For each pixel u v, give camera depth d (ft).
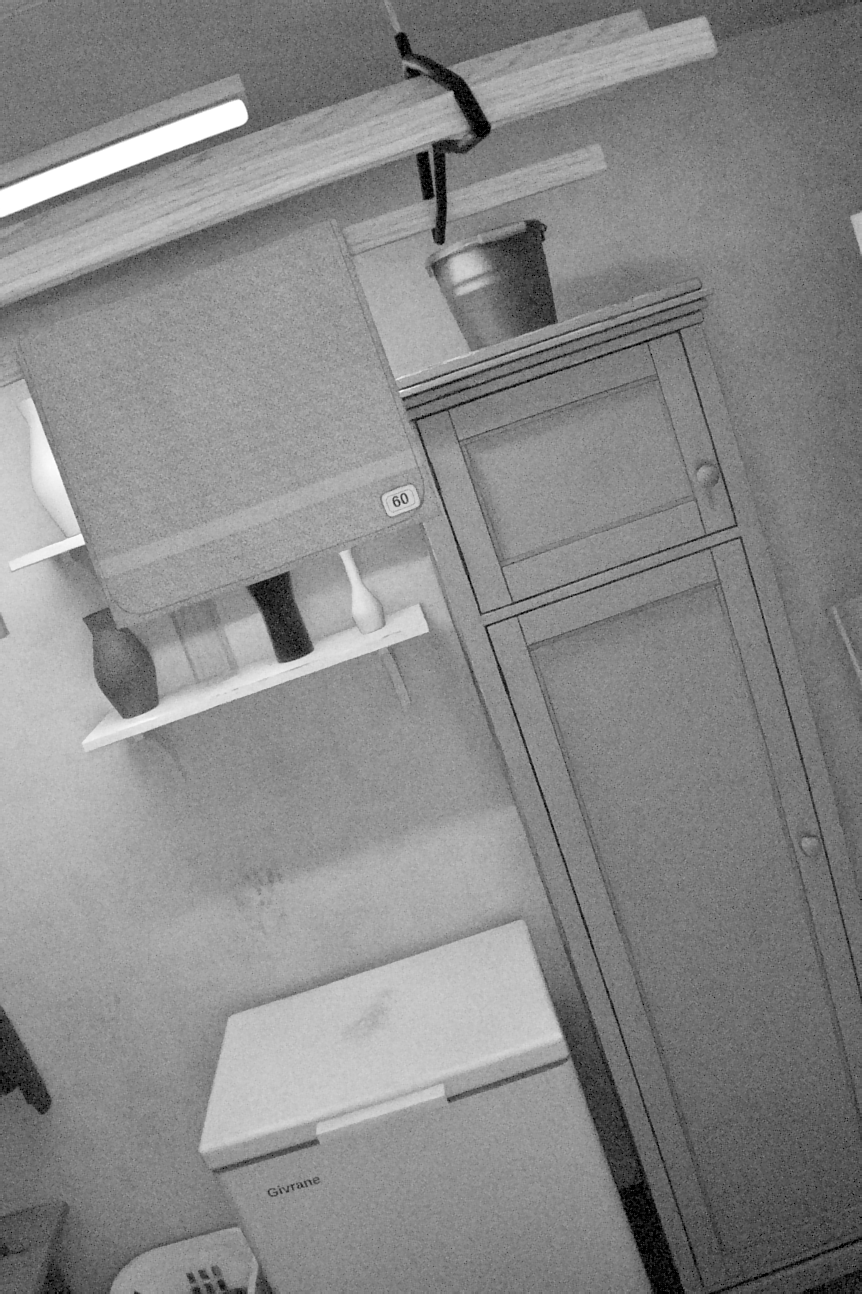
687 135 7.260
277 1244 6.526
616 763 6.322
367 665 7.863
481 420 5.898
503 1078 6.355
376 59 5.407
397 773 8.022
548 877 6.403
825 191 7.365
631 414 5.953
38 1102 8.108
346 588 7.753
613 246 7.386
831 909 6.530
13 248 3.016
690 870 6.469
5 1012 8.257
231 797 8.003
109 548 4.031
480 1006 6.914
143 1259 8.455
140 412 3.971
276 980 8.291
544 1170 6.499
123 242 2.627
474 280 6.168
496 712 6.202
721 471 6.015
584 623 6.131
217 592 4.100
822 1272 7.036
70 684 7.796
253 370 3.970
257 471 4.011
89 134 4.943
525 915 8.275
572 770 6.295
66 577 7.652
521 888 8.232
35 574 7.638
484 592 6.074
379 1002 7.403
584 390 5.891
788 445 7.693
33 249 2.619
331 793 8.029
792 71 7.197
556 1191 6.532
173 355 3.907
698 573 6.105
